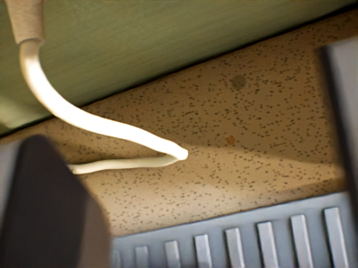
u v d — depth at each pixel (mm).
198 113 434
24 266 72
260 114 418
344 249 378
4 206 74
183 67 452
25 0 229
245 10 387
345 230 382
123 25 372
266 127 415
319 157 399
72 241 84
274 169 409
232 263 402
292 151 406
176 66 448
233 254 403
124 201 445
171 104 443
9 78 405
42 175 82
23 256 73
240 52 430
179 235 421
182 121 438
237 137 422
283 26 421
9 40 357
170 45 412
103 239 93
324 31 410
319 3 398
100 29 370
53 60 395
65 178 87
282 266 393
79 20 354
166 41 405
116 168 448
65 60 399
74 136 468
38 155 82
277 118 413
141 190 442
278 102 415
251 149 417
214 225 413
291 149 407
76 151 466
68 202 86
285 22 416
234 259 402
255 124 418
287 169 406
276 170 409
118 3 346
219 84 432
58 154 87
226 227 410
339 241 379
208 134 429
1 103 441
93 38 379
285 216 397
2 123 478
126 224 442
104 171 455
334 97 66
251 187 413
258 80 422
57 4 332
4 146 82
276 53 420
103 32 374
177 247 420
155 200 437
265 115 417
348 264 378
